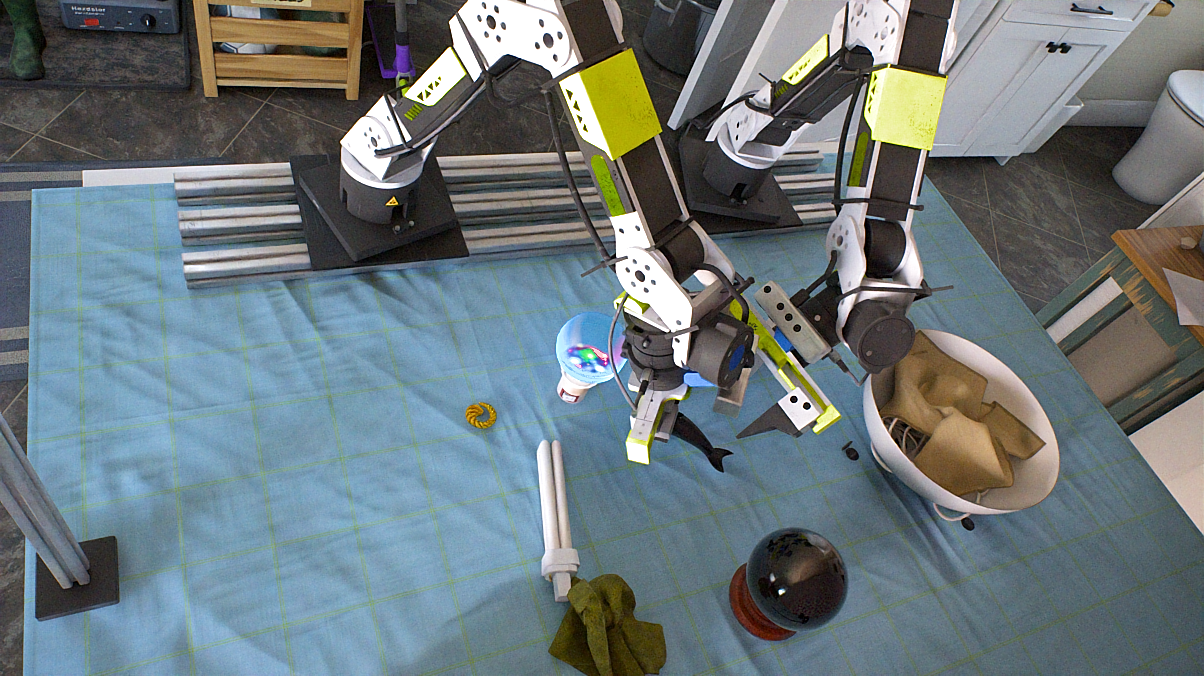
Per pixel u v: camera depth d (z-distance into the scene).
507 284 1.023
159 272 0.896
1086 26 2.674
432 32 2.770
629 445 0.769
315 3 2.169
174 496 0.757
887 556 0.934
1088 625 0.953
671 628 0.812
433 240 0.985
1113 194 3.383
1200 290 1.662
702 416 0.982
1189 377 1.631
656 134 0.684
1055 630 0.936
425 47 2.710
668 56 2.980
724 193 1.167
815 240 1.244
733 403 0.746
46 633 0.664
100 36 2.321
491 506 0.837
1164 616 0.992
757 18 2.707
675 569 0.852
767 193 1.198
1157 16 3.212
